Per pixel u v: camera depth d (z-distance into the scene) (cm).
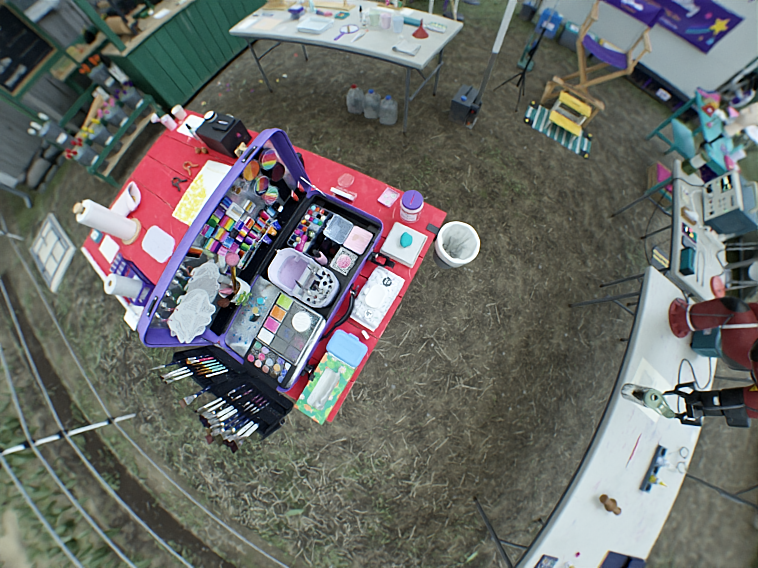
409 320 162.9
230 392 59.7
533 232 174.7
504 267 169.3
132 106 164.9
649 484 68.6
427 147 191.4
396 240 92.9
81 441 130.9
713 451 125.9
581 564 63.4
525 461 139.7
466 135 194.3
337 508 135.3
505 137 194.2
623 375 83.9
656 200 182.1
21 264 175.9
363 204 99.9
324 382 79.8
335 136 195.5
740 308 52.5
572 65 225.1
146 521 119.1
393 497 137.1
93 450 131.6
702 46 144.8
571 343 156.6
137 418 146.4
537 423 145.4
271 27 136.4
